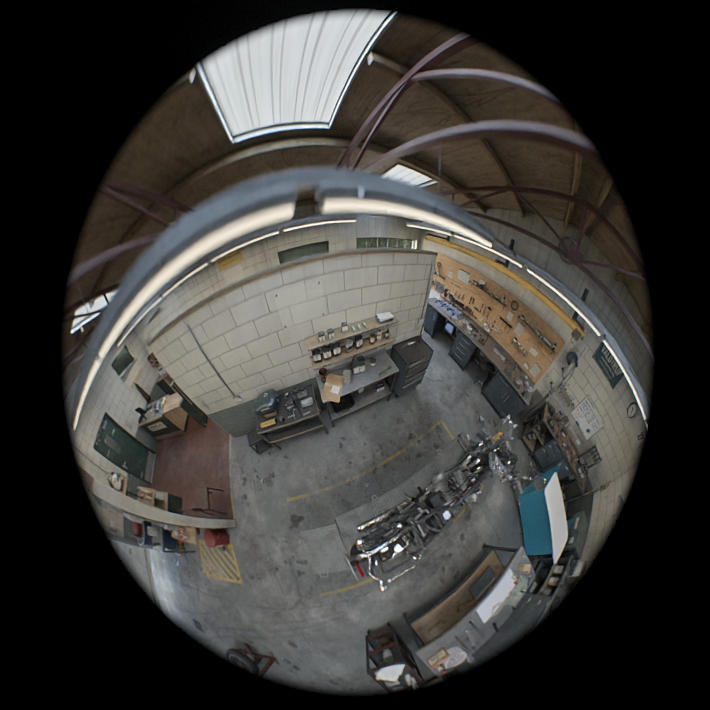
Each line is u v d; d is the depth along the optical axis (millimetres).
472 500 726
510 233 1527
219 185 672
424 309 2454
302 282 1388
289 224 1968
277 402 1836
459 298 3618
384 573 411
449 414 2641
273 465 2014
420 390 3100
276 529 1255
